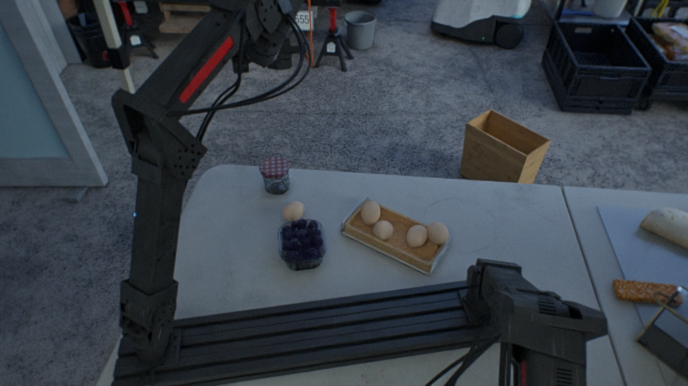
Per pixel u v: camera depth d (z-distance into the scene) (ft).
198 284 3.186
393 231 3.478
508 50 10.753
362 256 3.350
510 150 6.572
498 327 1.689
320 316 2.848
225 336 2.756
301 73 10.066
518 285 2.001
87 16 10.062
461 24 10.649
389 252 3.332
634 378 2.690
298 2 2.562
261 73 10.079
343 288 3.153
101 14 4.553
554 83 9.352
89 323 5.727
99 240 6.693
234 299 3.097
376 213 3.437
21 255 6.505
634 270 3.231
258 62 2.792
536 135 6.802
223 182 3.930
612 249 3.378
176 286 2.483
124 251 6.543
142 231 2.273
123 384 2.552
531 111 8.961
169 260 2.379
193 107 9.148
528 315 1.476
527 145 6.993
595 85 8.504
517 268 2.460
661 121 8.694
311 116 8.894
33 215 7.062
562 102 8.934
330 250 3.392
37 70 6.082
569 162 7.861
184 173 2.167
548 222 3.574
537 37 11.220
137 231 2.289
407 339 2.734
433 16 11.058
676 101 9.176
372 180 3.934
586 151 8.070
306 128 8.616
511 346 1.421
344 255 3.357
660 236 3.451
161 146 2.028
